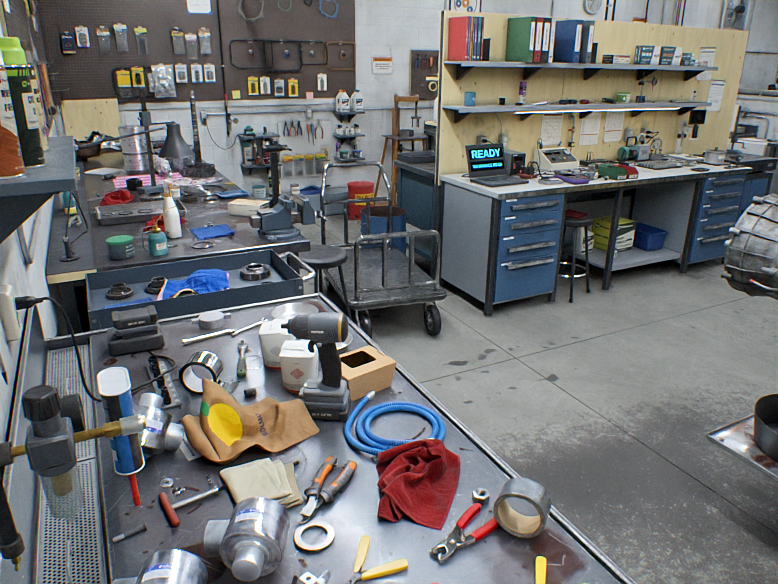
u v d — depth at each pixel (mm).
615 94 4939
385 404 1450
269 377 1593
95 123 5581
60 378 1603
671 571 2082
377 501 1149
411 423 1399
